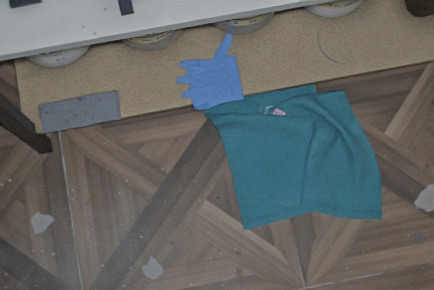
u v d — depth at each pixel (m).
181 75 1.815
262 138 1.955
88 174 1.936
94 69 1.817
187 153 1.948
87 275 1.884
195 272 1.887
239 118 1.939
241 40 1.834
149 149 1.950
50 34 1.176
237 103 1.974
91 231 1.906
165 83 1.811
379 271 1.890
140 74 1.815
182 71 1.817
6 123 1.617
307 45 1.832
